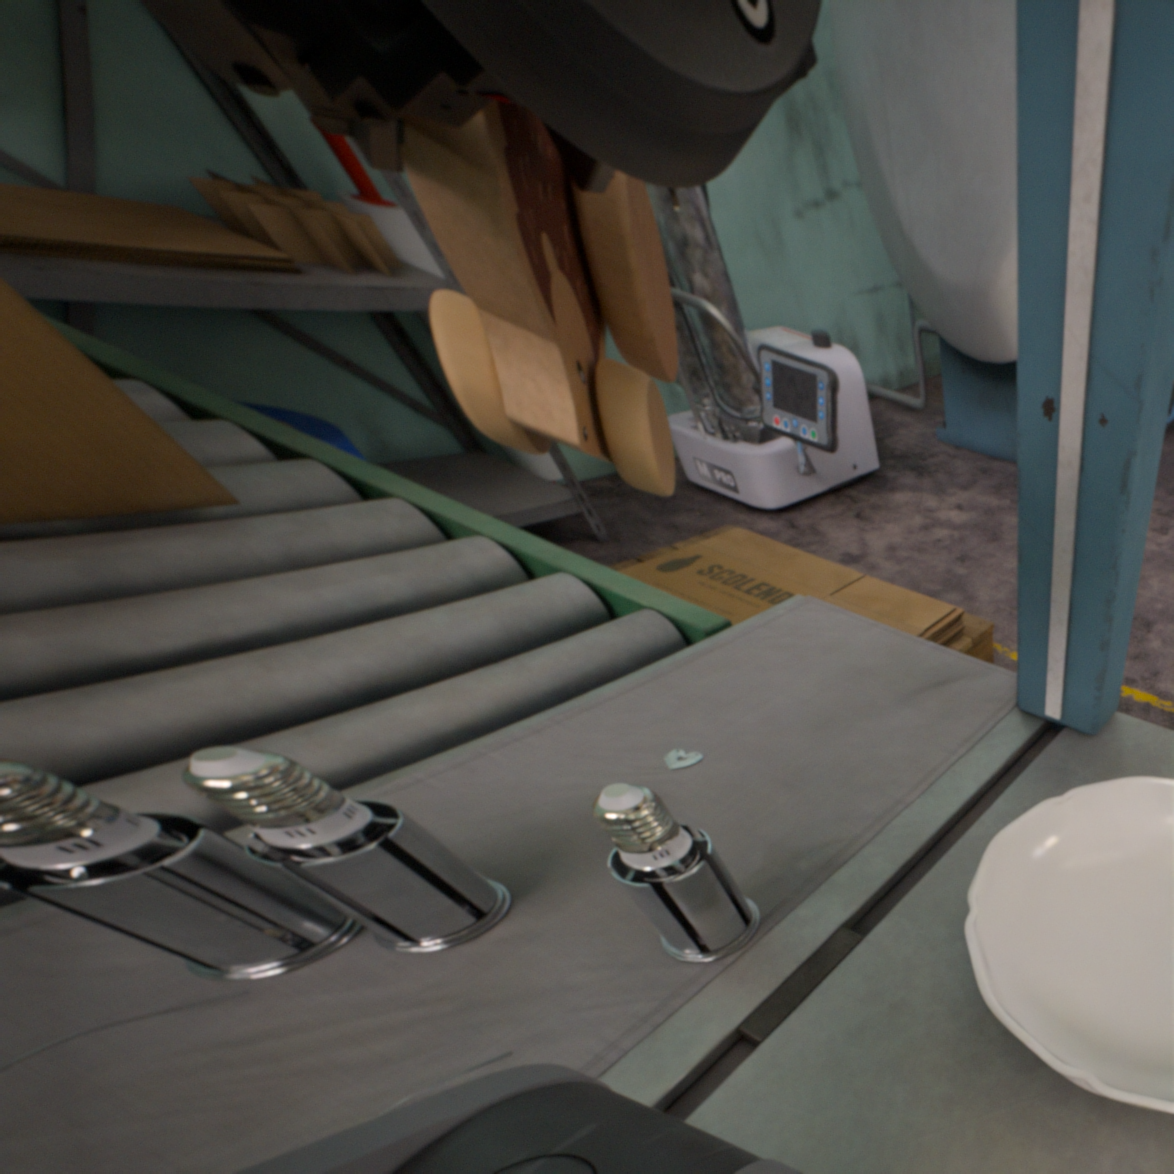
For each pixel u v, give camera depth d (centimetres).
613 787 29.2
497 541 68.0
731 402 228.2
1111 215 31.5
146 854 31.0
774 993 35.0
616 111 14.5
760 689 53.7
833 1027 33.7
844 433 257.7
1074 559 42.1
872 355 334.9
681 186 16.7
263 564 63.3
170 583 60.5
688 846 32.0
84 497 60.4
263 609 57.1
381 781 44.3
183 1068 32.1
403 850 33.7
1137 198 30.7
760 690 53.6
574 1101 16.9
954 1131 30.3
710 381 234.9
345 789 47.5
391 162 22.2
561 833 42.0
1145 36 28.4
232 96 182.2
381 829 32.9
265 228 169.3
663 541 225.3
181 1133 30.4
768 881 40.0
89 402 59.3
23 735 46.1
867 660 57.7
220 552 61.9
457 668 57.9
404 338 207.2
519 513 201.9
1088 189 31.2
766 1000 34.7
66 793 29.5
